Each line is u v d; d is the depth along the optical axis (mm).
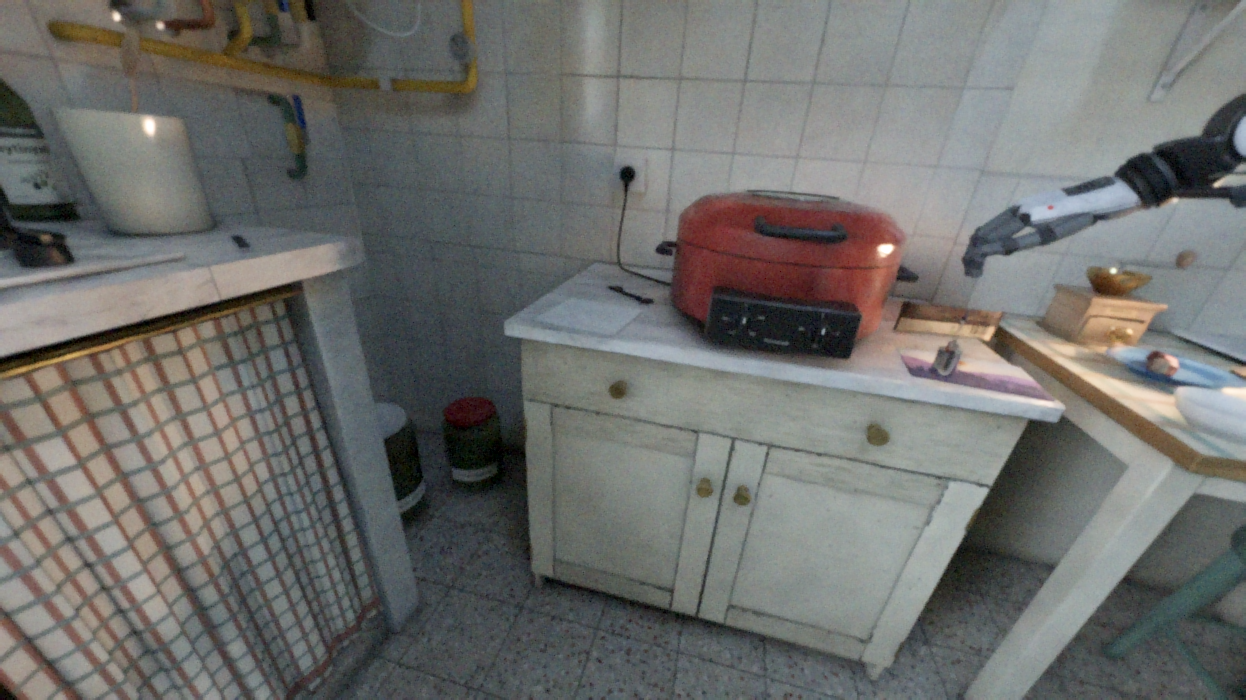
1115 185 498
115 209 590
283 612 742
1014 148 946
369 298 1509
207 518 603
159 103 896
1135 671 1055
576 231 1254
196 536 585
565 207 1233
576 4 1026
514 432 1639
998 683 883
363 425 812
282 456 686
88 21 785
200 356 561
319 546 785
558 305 883
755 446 794
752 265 678
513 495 1460
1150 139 889
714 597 983
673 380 778
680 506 905
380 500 889
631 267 1236
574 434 886
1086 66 867
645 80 1056
